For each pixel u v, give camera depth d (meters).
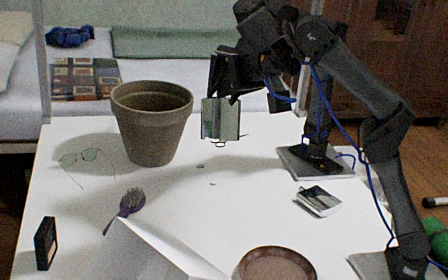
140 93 1.529
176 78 2.596
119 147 1.559
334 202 1.335
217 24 3.601
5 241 2.267
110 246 0.931
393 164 0.944
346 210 1.348
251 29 0.873
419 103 3.589
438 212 2.772
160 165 1.468
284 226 1.261
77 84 2.359
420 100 3.581
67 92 2.257
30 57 2.714
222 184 1.414
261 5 1.075
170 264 0.999
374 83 0.884
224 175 1.459
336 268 1.135
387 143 0.913
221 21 3.596
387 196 0.989
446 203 2.807
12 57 2.468
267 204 1.343
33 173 1.386
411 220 0.997
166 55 2.855
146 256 1.023
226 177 1.450
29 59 2.682
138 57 2.813
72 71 2.504
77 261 1.087
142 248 1.003
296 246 1.194
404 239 1.021
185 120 1.420
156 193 1.347
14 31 2.743
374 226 1.293
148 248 1.018
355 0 3.098
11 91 2.273
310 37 0.869
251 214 1.296
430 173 3.166
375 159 0.932
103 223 1.212
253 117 1.846
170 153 1.458
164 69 2.705
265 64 0.910
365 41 3.257
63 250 1.114
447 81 3.550
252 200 1.354
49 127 1.641
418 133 3.702
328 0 3.064
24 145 2.207
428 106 3.618
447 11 3.265
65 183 1.354
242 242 1.191
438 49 3.396
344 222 1.298
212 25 3.598
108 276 0.960
